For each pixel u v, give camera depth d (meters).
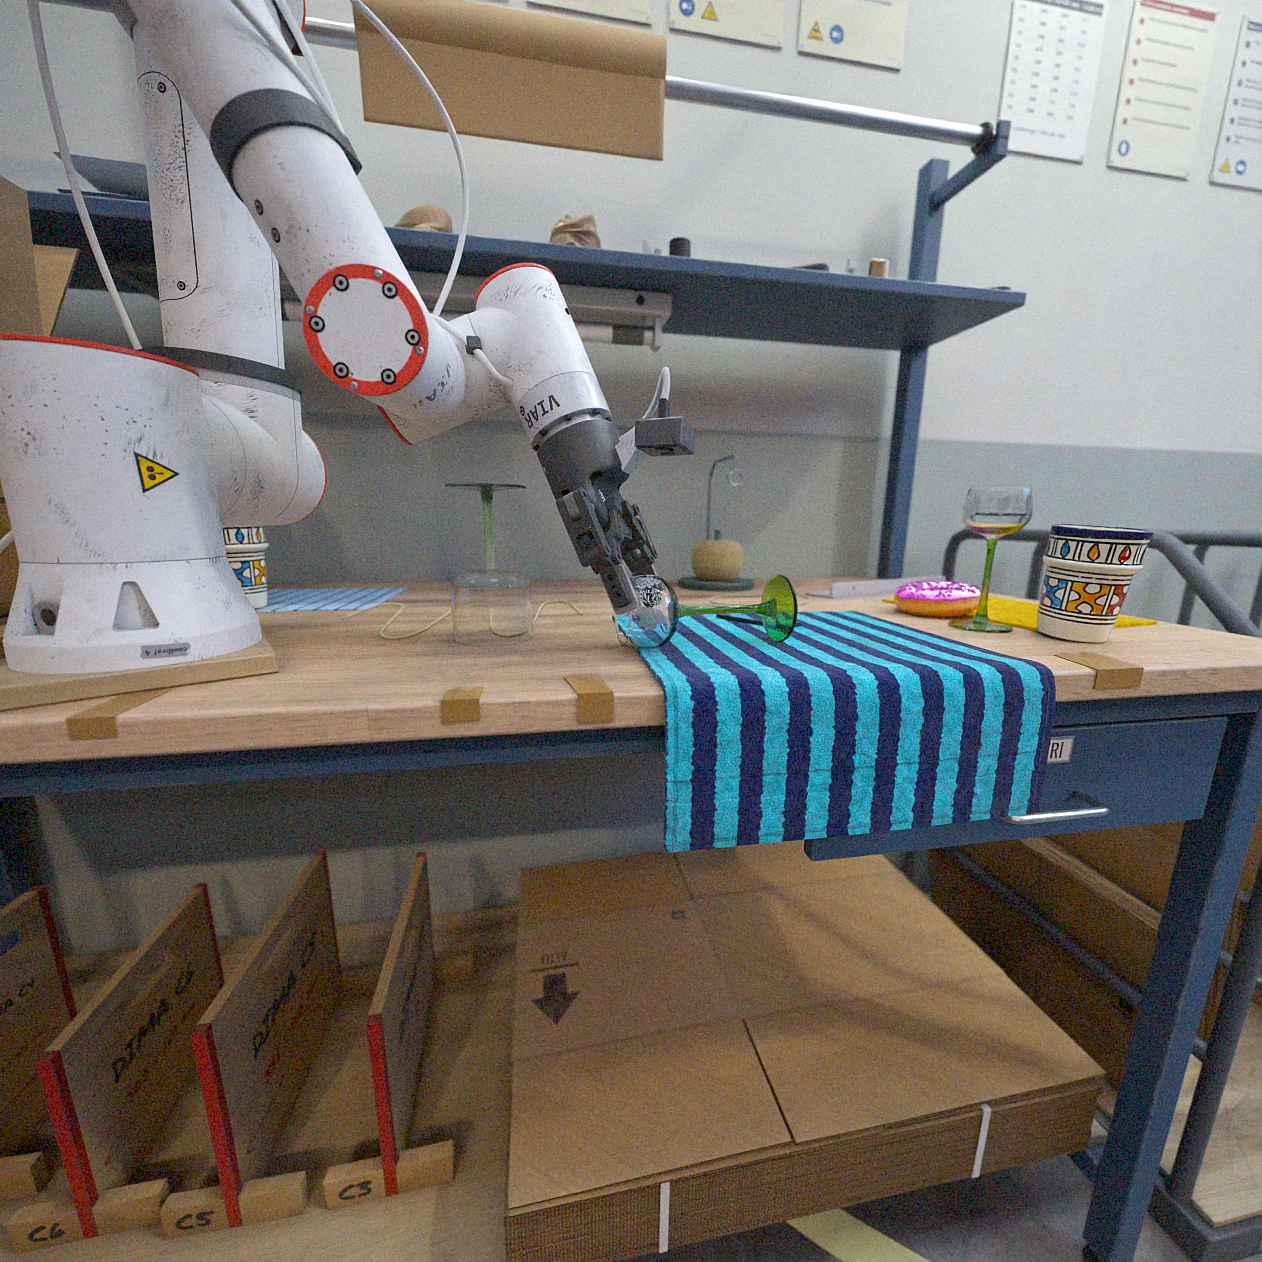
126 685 0.371
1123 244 1.175
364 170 0.904
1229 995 0.720
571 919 0.997
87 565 0.366
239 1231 0.652
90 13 0.804
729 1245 0.782
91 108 0.826
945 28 1.020
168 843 1.075
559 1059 0.739
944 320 0.930
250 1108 0.679
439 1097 0.805
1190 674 0.483
